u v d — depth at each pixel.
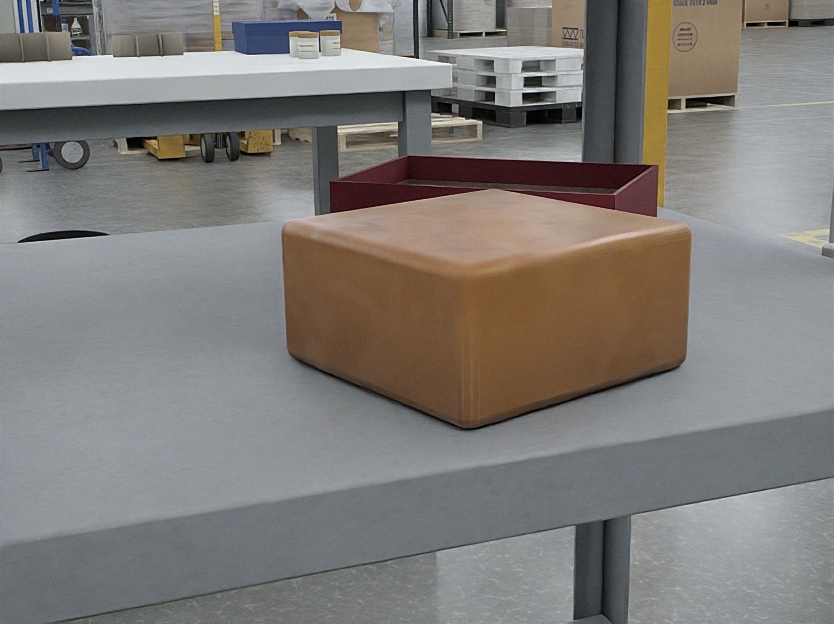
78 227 5.282
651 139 3.140
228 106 2.119
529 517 0.417
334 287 0.478
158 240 0.768
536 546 2.238
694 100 9.977
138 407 0.465
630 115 0.879
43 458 0.416
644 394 0.469
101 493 0.386
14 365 0.519
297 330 0.506
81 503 0.379
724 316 0.574
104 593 0.369
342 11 7.946
